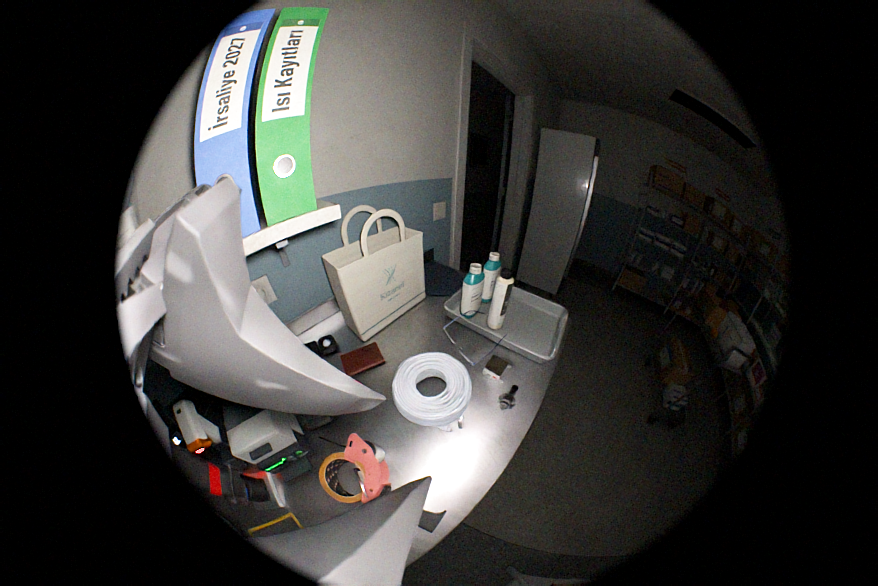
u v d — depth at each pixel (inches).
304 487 5.17
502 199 72.46
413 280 22.94
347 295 15.65
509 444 11.00
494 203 165.79
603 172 80.32
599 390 42.50
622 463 20.37
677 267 66.31
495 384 15.97
